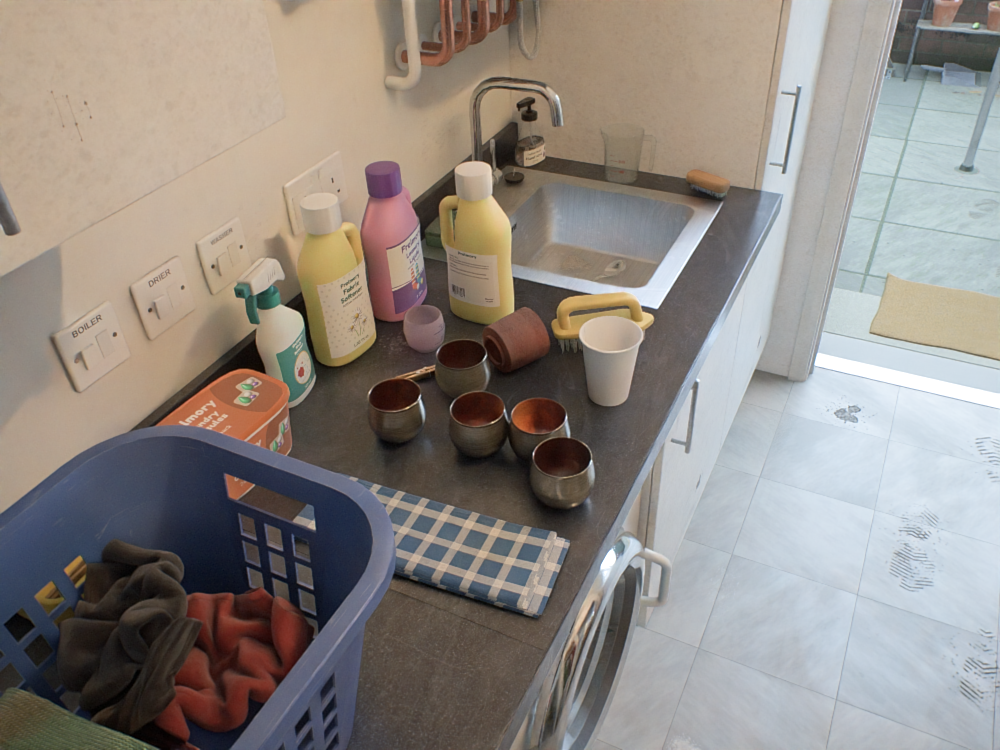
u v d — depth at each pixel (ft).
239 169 3.898
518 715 2.824
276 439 3.715
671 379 4.162
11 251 1.866
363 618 2.178
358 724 2.789
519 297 4.814
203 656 2.600
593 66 5.802
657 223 5.792
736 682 6.117
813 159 7.469
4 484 3.191
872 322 9.539
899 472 7.713
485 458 3.772
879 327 9.457
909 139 13.537
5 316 3.024
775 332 8.646
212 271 3.865
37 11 1.785
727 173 5.807
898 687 6.032
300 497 2.600
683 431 5.318
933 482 7.596
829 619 6.505
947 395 8.511
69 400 3.364
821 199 7.641
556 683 3.982
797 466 7.829
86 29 1.896
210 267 3.847
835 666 6.185
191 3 2.139
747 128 5.567
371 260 4.436
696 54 5.442
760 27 5.175
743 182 5.792
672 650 6.348
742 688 6.078
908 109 14.529
